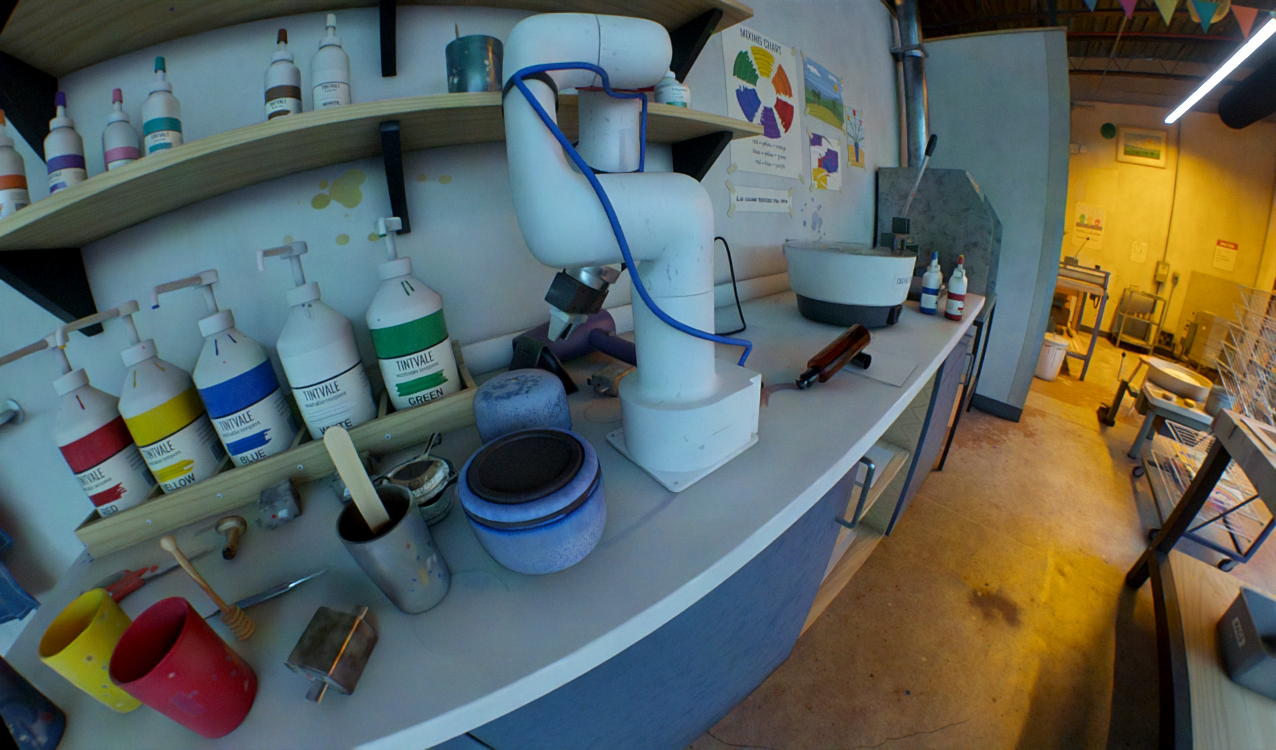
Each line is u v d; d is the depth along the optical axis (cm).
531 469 25.6
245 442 29.2
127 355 18.2
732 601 38.1
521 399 36.9
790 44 87.5
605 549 28.0
